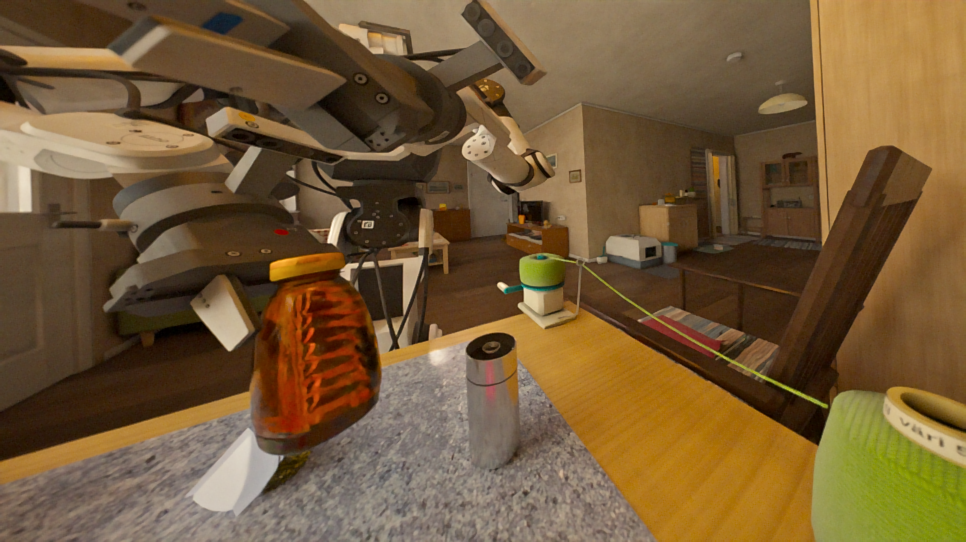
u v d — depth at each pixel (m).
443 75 0.217
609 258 3.046
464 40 1.795
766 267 2.644
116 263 1.376
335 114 0.139
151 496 0.196
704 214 4.361
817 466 0.160
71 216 1.209
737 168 4.945
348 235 0.486
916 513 0.114
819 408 0.655
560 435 0.238
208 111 2.041
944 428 0.122
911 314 0.632
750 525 0.171
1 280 0.995
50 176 1.144
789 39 1.876
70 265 1.203
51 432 0.888
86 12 1.285
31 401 1.035
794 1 1.504
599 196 3.122
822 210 0.761
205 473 0.212
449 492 0.194
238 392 1.056
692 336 0.756
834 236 0.313
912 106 0.621
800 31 1.786
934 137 0.597
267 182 0.238
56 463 0.224
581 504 0.184
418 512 0.182
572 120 3.189
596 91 2.716
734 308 1.717
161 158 0.221
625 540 0.164
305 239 0.240
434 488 0.197
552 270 0.457
